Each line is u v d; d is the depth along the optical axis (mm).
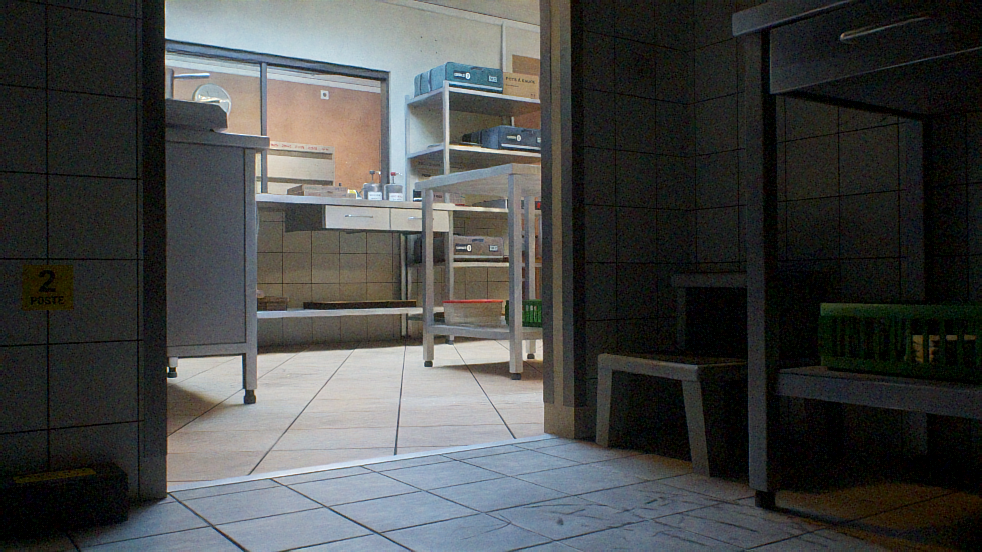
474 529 1421
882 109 1692
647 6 2383
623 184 2325
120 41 1609
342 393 3173
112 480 1474
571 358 2225
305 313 5003
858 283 2034
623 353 2101
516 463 1931
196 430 2401
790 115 2187
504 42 6627
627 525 1442
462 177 3818
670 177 2426
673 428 2373
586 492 1662
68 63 1558
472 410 2729
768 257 1534
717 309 2228
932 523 1433
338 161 8702
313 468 1887
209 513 1533
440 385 3393
